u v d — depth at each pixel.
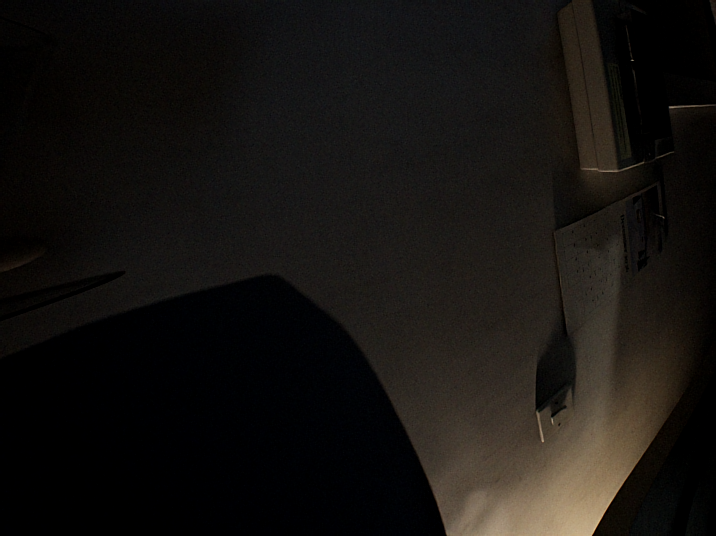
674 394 0.721
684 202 0.768
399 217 0.291
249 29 0.214
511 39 0.404
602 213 0.503
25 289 0.138
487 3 0.381
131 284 0.156
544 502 0.384
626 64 0.442
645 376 0.602
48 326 0.141
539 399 0.392
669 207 0.700
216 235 0.192
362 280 0.263
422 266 0.302
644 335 0.598
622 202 0.548
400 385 0.272
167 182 0.173
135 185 0.161
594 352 0.480
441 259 0.317
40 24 0.145
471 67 0.359
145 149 0.166
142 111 0.166
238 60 0.209
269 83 0.224
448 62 0.339
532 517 0.366
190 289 0.176
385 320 0.272
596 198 0.503
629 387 0.556
